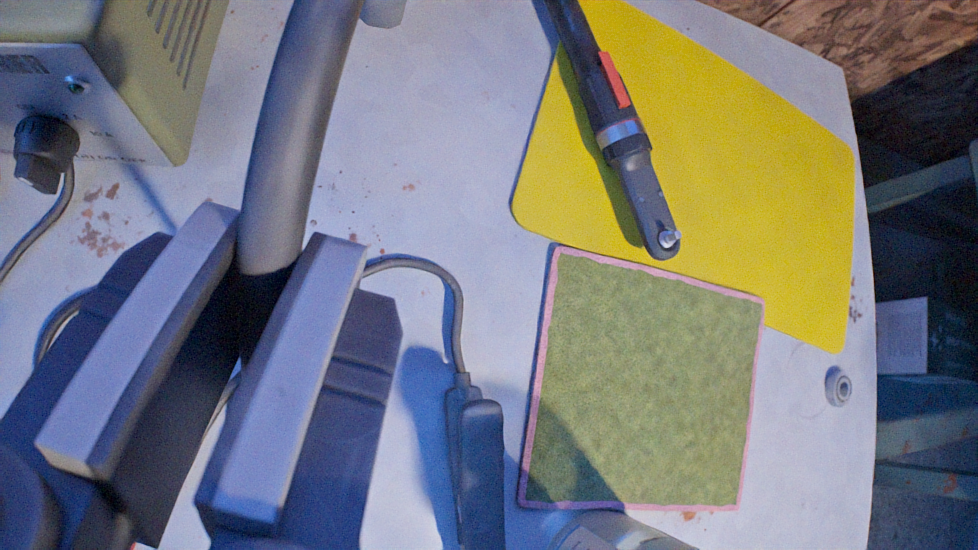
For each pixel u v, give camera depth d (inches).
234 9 12.25
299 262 2.15
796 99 18.81
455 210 13.49
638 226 14.08
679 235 13.39
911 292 35.09
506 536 12.68
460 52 14.20
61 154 7.87
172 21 8.20
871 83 29.10
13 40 5.31
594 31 15.64
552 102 14.71
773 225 16.95
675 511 14.35
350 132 12.88
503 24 14.80
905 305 29.32
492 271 13.58
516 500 12.90
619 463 13.79
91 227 10.46
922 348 27.48
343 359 2.08
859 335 18.13
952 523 54.59
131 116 8.02
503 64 14.58
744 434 15.33
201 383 2.09
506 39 14.75
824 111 19.38
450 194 13.51
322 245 2.27
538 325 13.77
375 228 12.76
